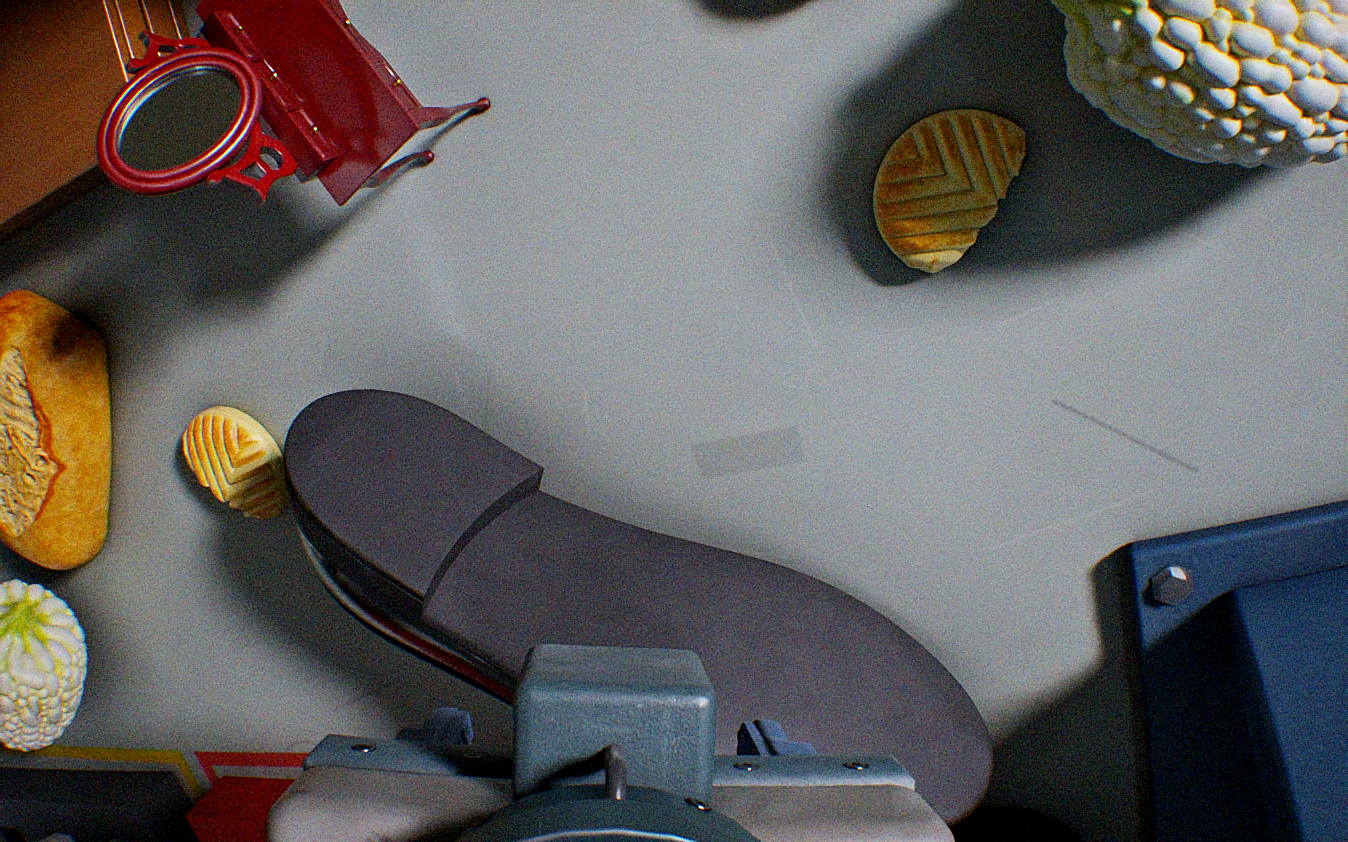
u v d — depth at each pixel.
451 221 0.403
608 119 0.373
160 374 0.470
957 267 0.359
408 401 0.400
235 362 0.454
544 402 0.419
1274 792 0.268
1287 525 0.344
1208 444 0.354
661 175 0.376
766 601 0.391
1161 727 0.383
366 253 0.418
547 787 0.167
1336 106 0.245
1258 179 0.319
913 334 0.371
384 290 0.421
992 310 0.361
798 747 0.260
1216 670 0.369
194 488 0.487
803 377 0.387
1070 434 0.368
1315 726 0.271
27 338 0.447
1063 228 0.344
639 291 0.393
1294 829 0.239
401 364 0.431
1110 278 0.345
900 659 0.393
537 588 0.380
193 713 0.548
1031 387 0.366
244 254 0.434
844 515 0.402
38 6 0.367
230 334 0.450
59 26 0.367
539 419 0.422
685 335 0.394
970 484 0.384
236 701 0.532
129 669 0.553
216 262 0.439
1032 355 0.362
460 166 0.394
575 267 0.396
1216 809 0.389
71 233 0.458
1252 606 0.339
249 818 0.511
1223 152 0.266
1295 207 0.318
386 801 0.164
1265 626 0.326
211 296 0.446
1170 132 0.269
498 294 0.408
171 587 0.517
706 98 0.362
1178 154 0.280
